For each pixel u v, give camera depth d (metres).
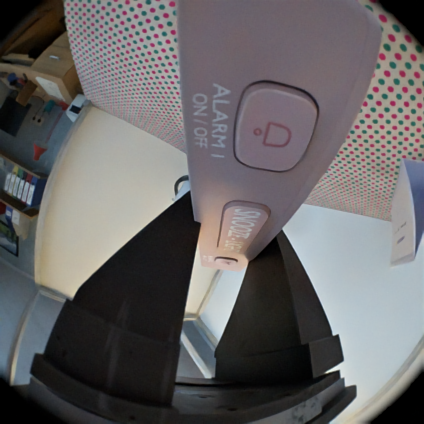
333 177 0.358
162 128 0.540
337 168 0.311
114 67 0.227
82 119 0.449
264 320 0.053
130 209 0.656
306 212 0.678
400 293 0.187
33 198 0.671
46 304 0.690
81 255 0.552
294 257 0.068
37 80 0.300
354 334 0.267
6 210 0.491
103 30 0.103
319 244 0.570
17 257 0.675
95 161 0.535
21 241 0.718
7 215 0.501
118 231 0.640
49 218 0.448
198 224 0.057
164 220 0.051
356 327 0.278
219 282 0.961
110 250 0.629
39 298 0.673
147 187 0.681
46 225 0.441
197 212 0.052
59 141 0.853
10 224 0.571
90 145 0.507
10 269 0.568
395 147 0.124
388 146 0.138
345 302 0.371
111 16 0.074
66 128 0.861
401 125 0.083
